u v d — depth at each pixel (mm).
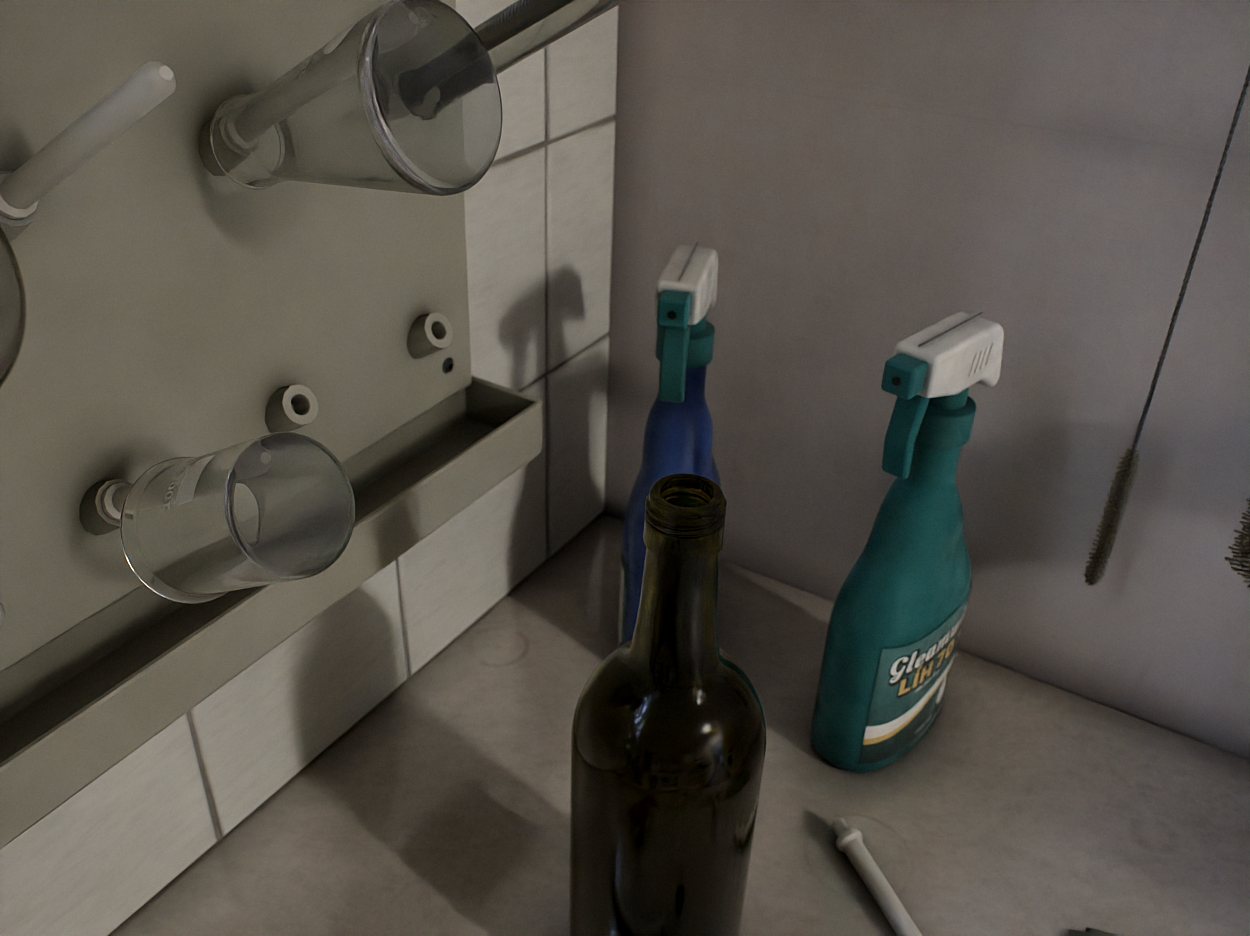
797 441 751
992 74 583
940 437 566
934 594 605
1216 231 558
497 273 658
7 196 354
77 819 506
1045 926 570
